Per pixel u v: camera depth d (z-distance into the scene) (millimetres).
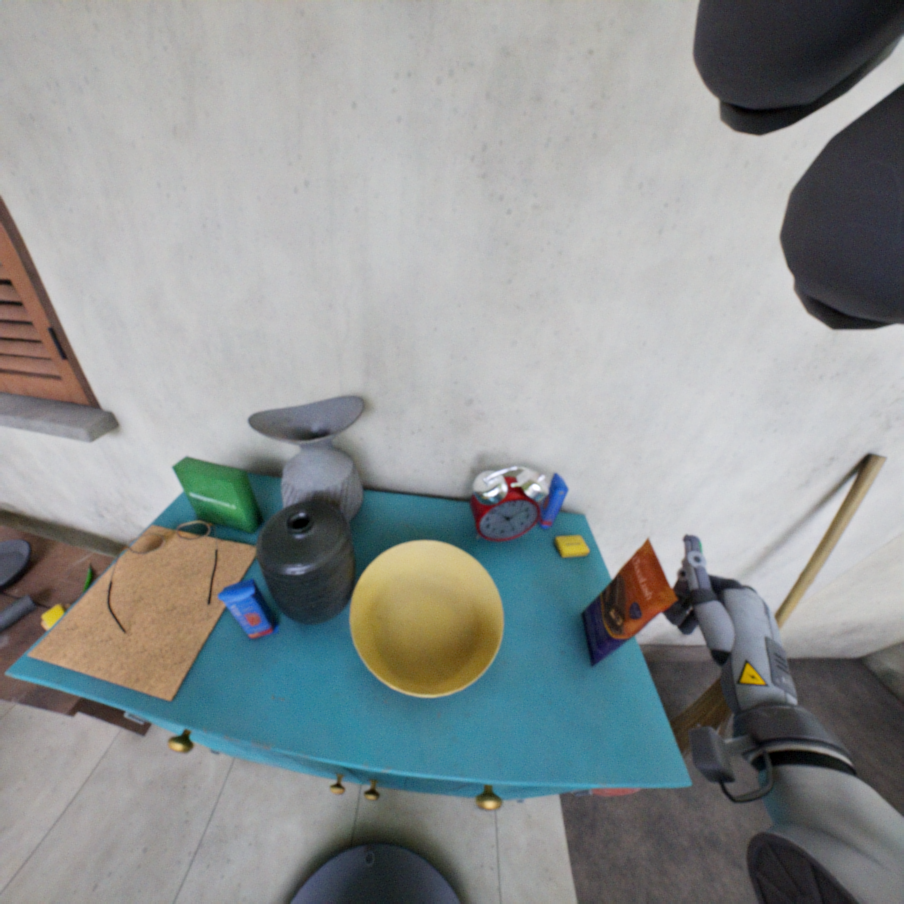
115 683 289
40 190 370
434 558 450
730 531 654
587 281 405
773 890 113
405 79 302
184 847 583
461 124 323
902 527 618
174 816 619
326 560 315
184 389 551
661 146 314
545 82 294
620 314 424
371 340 475
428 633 391
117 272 435
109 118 323
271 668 336
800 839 121
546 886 593
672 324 424
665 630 936
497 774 273
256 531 502
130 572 400
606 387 487
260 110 321
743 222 344
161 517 497
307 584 309
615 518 650
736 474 563
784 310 395
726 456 541
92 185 366
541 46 277
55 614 583
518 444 561
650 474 577
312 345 486
